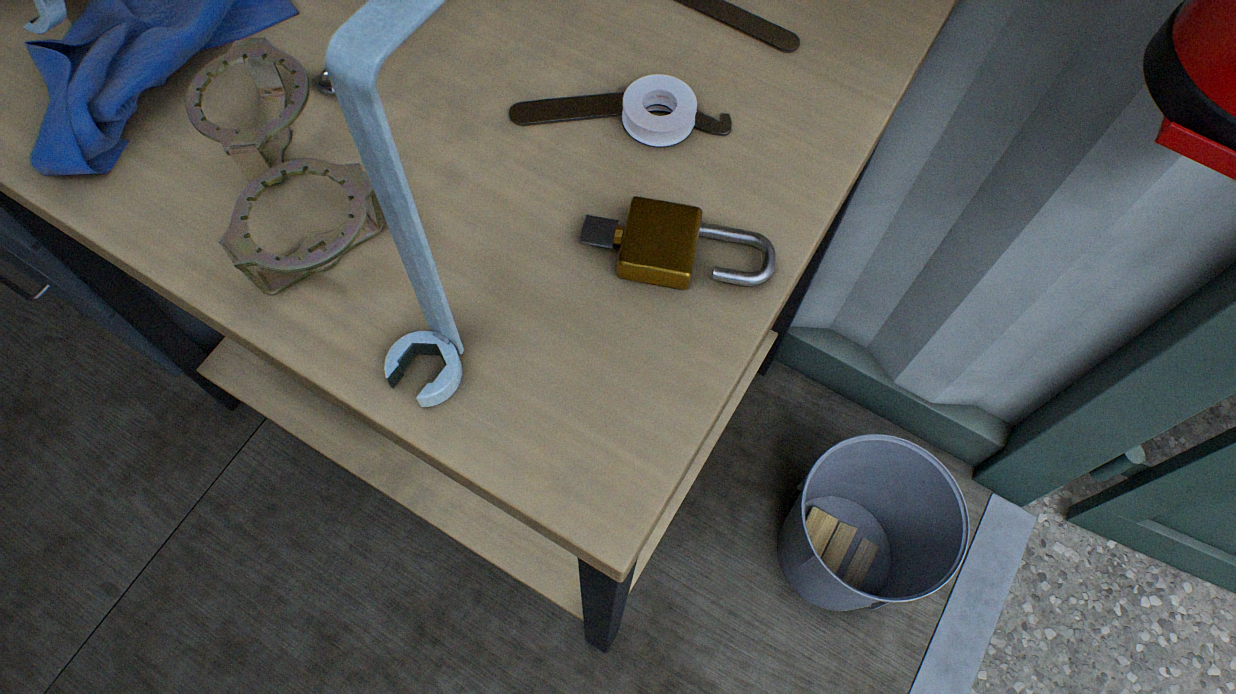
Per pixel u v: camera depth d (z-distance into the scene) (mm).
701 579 1371
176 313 1274
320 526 1391
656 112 647
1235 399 1541
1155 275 962
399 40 323
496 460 525
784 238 602
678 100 628
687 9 697
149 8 683
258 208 601
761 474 1451
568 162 626
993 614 1358
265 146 620
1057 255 974
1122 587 1386
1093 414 1121
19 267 1383
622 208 609
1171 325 965
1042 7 778
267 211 600
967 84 894
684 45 679
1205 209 854
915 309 1247
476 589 1355
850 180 626
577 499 516
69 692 1266
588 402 544
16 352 1511
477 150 628
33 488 1403
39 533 1370
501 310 571
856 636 1338
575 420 538
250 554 1367
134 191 605
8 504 1389
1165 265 942
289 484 1420
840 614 1352
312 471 1431
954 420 1380
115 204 600
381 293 574
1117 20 740
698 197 615
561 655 1314
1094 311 1064
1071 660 1333
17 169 612
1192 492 1161
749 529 1409
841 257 1232
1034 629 1353
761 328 570
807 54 679
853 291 1320
